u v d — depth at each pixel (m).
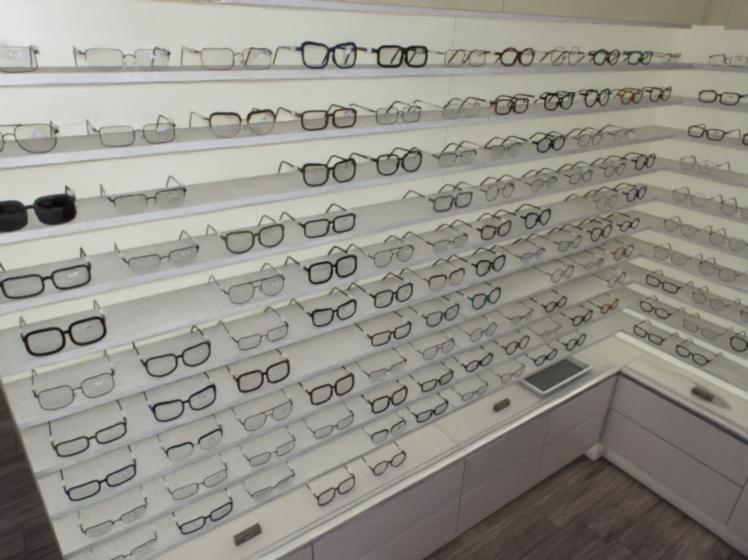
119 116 1.008
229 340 1.235
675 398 2.077
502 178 1.714
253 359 1.376
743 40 1.817
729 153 1.932
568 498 2.288
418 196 1.524
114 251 1.092
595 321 2.128
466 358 1.836
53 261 1.036
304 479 1.474
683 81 2.005
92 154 0.866
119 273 0.995
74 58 0.916
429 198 1.383
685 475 2.121
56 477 1.152
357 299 1.443
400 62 1.150
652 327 2.313
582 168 1.776
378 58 1.120
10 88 0.897
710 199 1.904
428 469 1.701
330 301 1.428
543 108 1.547
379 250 1.455
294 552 1.457
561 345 2.157
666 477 2.194
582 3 1.394
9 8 0.858
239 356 1.185
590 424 2.303
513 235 1.603
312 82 1.210
